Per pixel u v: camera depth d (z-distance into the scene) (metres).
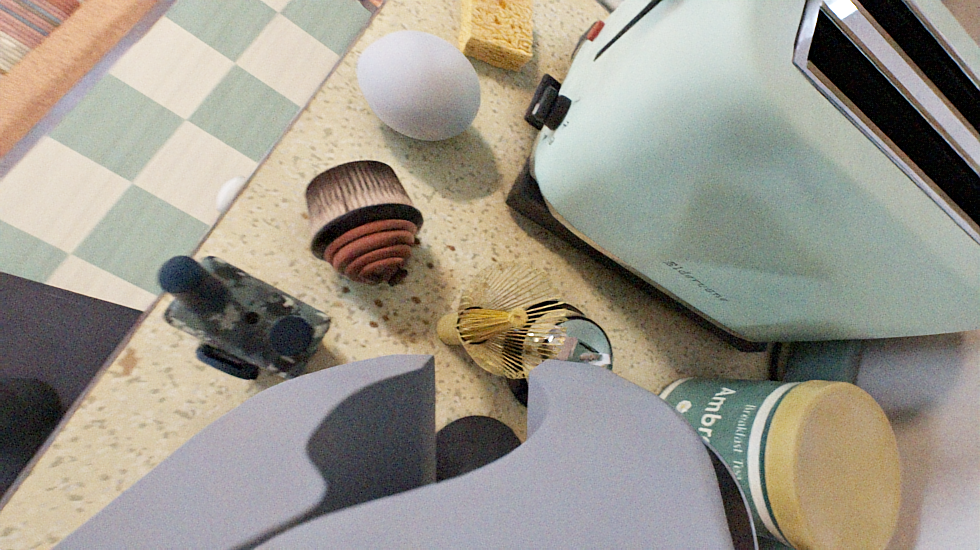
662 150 0.239
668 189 0.257
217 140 1.085
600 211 0.304
